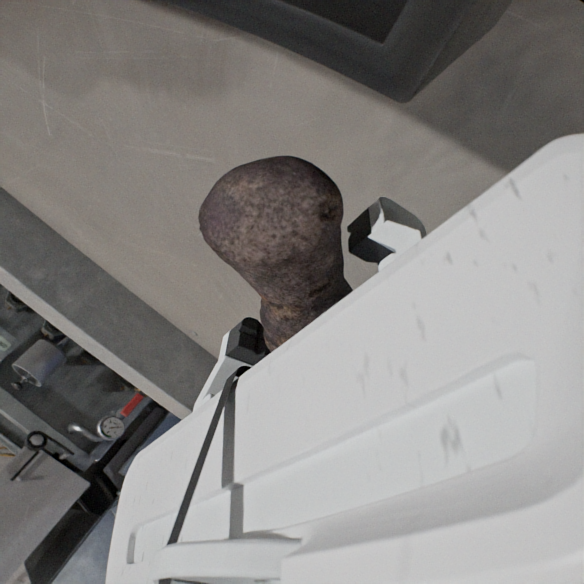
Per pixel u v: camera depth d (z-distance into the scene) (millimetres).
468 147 209
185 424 151
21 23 244
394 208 131
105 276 447
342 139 236
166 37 223
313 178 113
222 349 183
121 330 441
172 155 294
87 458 1111
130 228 377
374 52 77
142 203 346
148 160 307
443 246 80
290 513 87
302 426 93
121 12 218
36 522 983
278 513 91
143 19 217
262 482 101
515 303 61
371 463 76
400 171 237
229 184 116
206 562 78
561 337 53
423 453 67
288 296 135
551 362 53
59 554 1142
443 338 71
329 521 73
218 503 114
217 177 294
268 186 112
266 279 129
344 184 259
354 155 241
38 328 1202
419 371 72
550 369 52
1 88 301
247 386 123
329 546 57
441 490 57
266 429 105
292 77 217
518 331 59
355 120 223
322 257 126
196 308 431
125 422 1189
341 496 78
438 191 236
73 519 1374
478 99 187
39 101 299
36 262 412
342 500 77
